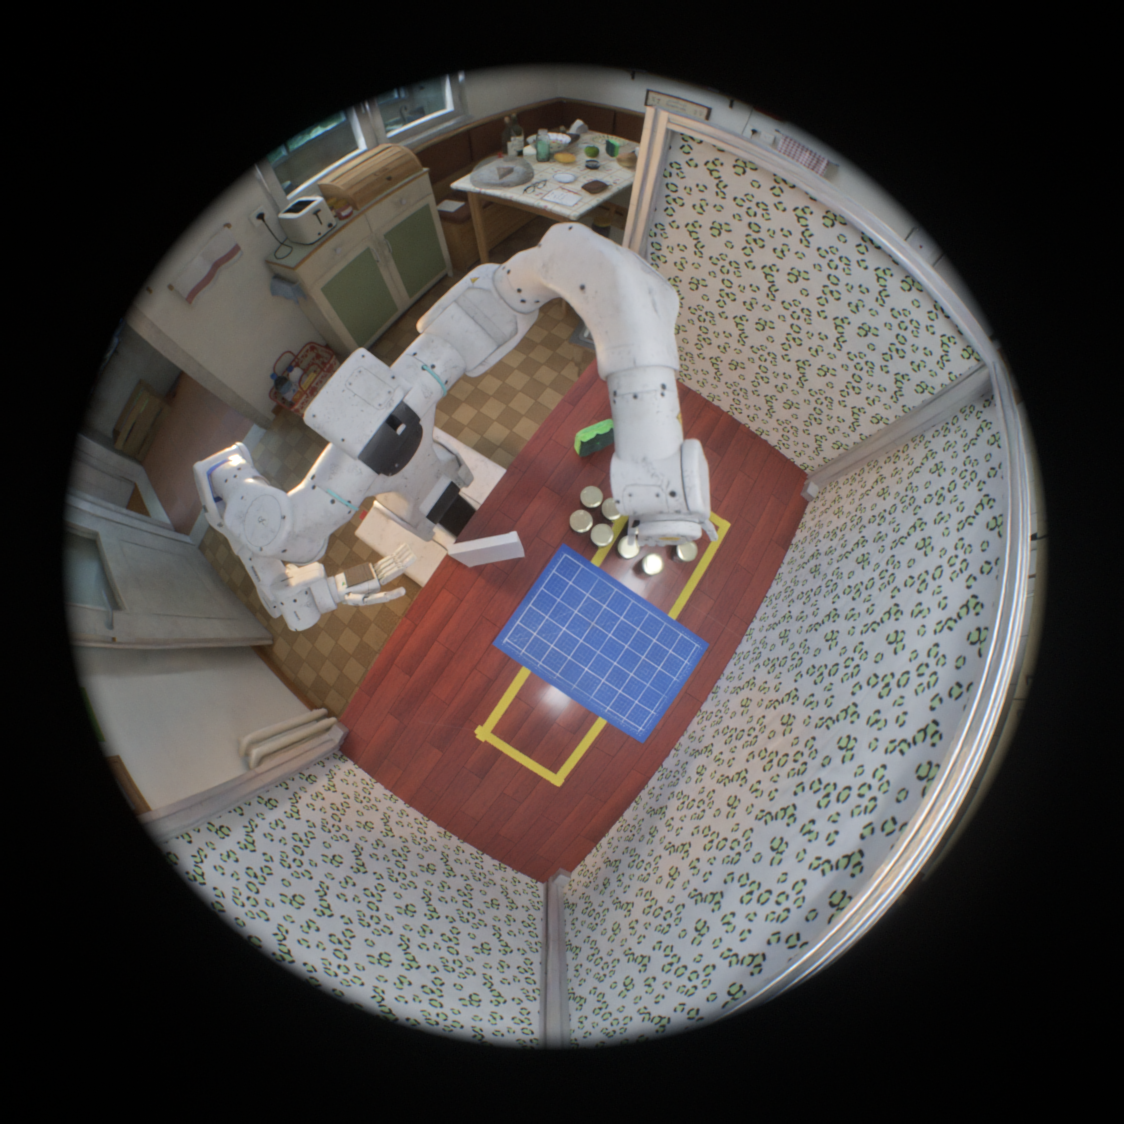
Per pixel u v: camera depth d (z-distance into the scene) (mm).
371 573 727
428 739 917
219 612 1425
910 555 483
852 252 389
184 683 992
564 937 607
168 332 869
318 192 1044
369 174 1007
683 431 1040
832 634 606
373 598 669
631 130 1477
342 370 430
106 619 648
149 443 1825
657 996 283
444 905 590
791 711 590
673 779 807
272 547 498
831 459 904
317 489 528
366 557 1753
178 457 1842
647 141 390
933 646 347
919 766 263
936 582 393
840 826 320
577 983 427
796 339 668
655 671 945
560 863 866
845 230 358
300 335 1660
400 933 442
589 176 1263
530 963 509
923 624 387
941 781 195
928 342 409
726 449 1035
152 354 1547
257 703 1309
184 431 1872
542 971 486
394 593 662
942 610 357
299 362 1750
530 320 550
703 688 941
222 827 386
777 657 747
